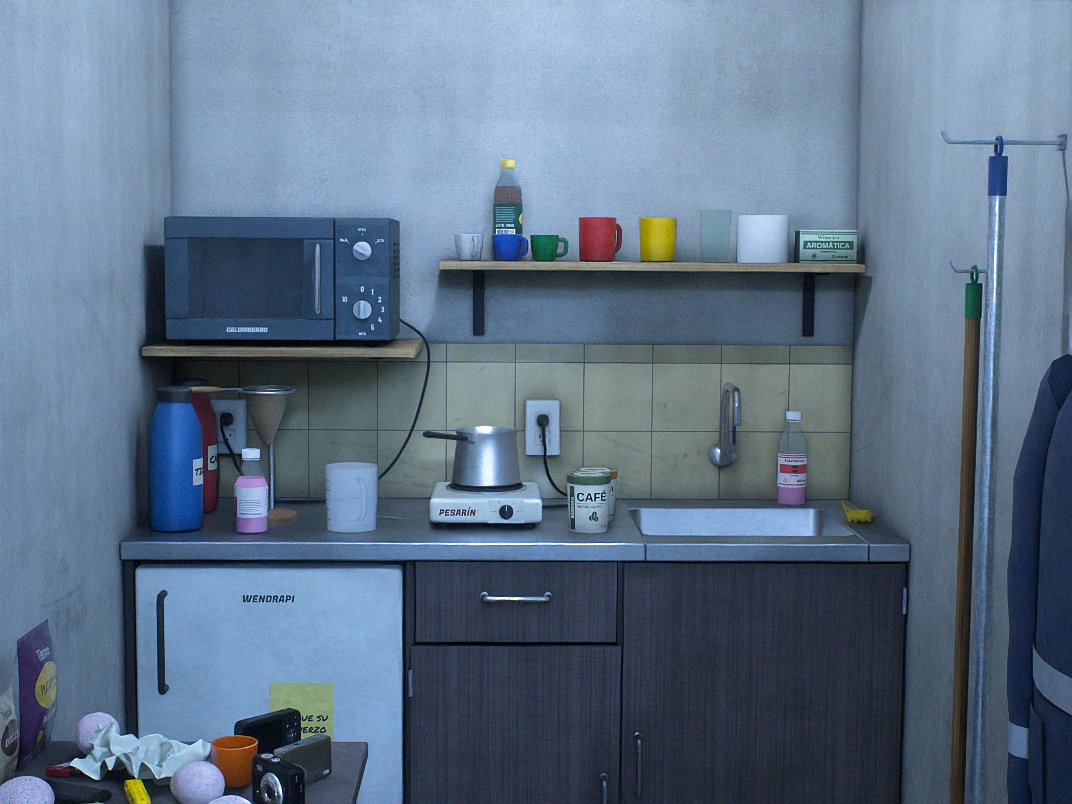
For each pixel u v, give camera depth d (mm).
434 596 3113
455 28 3551
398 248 3522
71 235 2726
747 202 3601
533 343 3620
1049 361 2337
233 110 3557
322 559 3090
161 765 2194
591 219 3451
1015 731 2161
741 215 3489
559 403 3586
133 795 2067
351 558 3090
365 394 3614
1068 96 2263
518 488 3330
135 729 3143
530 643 3174
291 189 3576
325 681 3123
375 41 3550
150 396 3354
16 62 2409
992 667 2598
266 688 3122
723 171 3594
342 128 3566
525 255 3601
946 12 2884
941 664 2897
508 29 3554
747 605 3128
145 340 3303
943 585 2887
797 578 3125
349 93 3559
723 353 3624
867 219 3497
